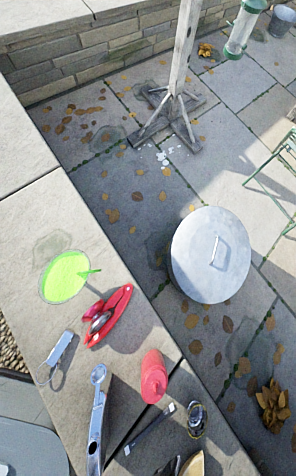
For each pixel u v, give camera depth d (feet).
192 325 3.533
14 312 1.955
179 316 3.553
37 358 1.853
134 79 5.791
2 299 1.977
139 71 5.973
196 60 6.759
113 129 4.923
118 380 1.902
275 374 3.481
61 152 4.396
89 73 5.245
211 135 5.487
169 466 1.338
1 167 2.508
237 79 6.783
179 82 4.252
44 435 1.959
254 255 4.303
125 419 1.804
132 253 3.832
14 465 1.848
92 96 5.220
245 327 3.692
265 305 3.924
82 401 1.796
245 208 4.743
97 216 3.986
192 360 3.328
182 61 3.815
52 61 4.403
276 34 8.450
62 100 4.976
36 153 2.676
